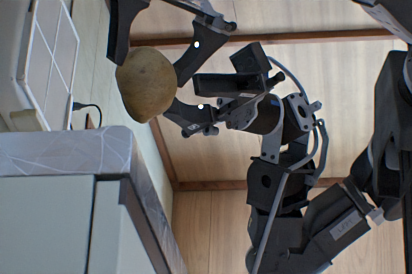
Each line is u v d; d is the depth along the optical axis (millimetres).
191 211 3896
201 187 3912
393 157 1298
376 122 1326
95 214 590
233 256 3783
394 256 3696
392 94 1249
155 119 3510
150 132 3547
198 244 3826
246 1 2963
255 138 3634
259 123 1322
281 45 3144
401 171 1278
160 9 3012
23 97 1998
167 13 3027
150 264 659
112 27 1186
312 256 1417
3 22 1999
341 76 3276
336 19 3019
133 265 609
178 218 3889
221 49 3175
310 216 1430
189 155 3757
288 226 1391
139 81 1178
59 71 2204
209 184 3913
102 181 608
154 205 669
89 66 2745
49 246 581
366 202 1399
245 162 3786
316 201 1440
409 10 1052
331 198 1419
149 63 1179
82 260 574
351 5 2958
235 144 3675
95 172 601
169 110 1274
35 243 584
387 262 3689
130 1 1159
